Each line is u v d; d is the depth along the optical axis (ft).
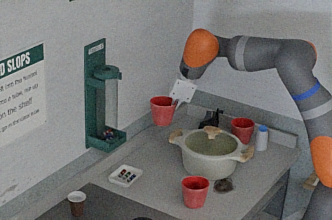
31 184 7.721
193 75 8.481
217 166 8.634
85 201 8.263
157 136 9.891
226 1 9.572
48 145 7.805
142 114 9.506
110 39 8.301
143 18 8.820
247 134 9.637
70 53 7.682
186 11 9.771
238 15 9.548
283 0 9.061
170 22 9.460
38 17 7.019
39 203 7.848
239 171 9.073
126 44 8.646
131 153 9.403
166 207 8.224
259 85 9.785
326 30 8.865
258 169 9.138
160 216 8.043
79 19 7.645
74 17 7.554
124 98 8.973
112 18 8.209
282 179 10.011
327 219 8.048
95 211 8.077
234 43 8.011
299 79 7.515
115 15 8.246
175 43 9.756
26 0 6.778
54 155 7.962
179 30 9.750
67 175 8.314
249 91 9.920
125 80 8.869
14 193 7.488
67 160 8.226
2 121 6.958
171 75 9.922
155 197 8.417
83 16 7.694
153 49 9.267
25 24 6.873
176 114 10.268
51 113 7.688
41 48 7.181
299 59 7.493
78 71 7.915
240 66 8.028
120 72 8.183
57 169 8.093
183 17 9.744
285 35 9.245
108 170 8.960
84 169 8.582
